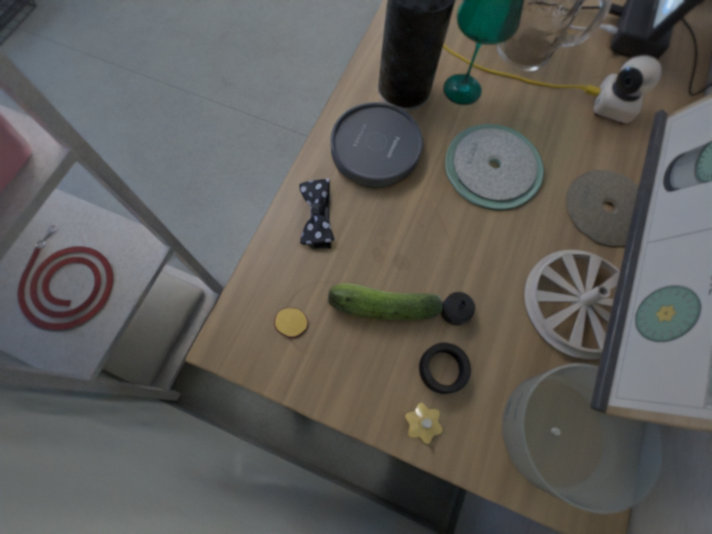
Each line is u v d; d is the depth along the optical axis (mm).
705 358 407
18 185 597
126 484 514
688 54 829
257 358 620
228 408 1351
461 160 722
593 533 552
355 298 604
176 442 843
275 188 1621
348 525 804
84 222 993
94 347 897
